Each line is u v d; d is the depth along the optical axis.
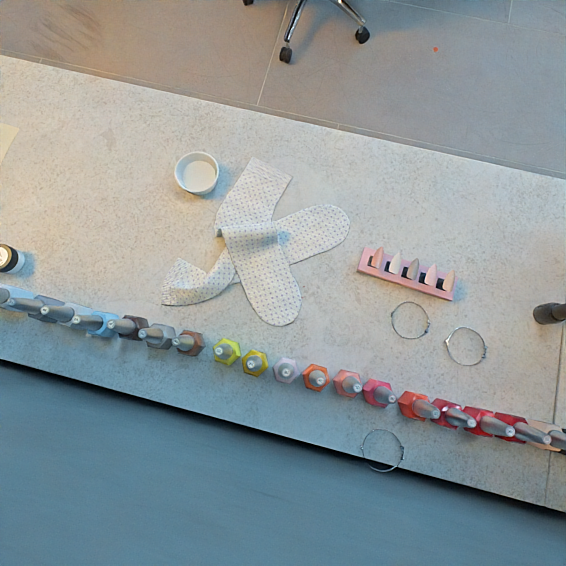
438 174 0.524
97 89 0.559
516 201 0.514
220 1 1.509
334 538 0.240
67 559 0.157
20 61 0.571
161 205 0.518
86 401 0.423
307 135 0.539
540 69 1.427
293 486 0.319
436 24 1.475
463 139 1.367
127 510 0.209
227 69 1.440
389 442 0.450
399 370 0.468
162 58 1.454
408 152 0.532
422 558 0.244
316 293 0.490
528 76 1.421
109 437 0.322
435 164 0.528
